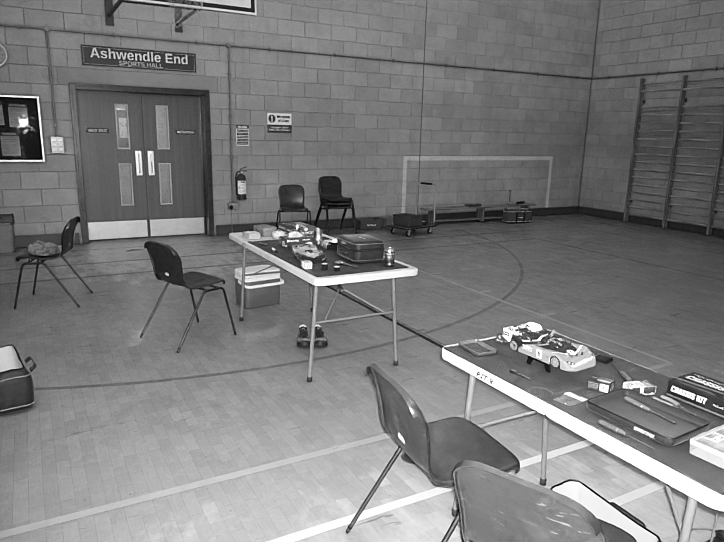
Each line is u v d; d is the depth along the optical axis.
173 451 3.068
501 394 3.836
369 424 3.401
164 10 8.282
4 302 5.558
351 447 3.146
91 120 8.291
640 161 11.496
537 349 2.242
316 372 4.116
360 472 2.919
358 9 9.644
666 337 5.017
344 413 3.527
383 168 10.492
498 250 8.640
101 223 8.631
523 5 11.196
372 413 3.535
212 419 3.416
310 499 2.696
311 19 9.307
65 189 8.161
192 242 8.695
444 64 10.639
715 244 9.569
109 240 8.691
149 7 8.185
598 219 12.176
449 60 10.672
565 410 1.954
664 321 5.457
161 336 4.753
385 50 10.028
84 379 3.913
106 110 8.354
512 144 11.781
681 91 10.598
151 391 3.759
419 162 10.823
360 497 2.719
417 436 2.044
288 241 4.565
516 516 1.556
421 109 10.609
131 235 8.865
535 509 1.502
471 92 11.047
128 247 8.220
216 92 8.850
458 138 11.125
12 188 7.859
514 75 11.442
